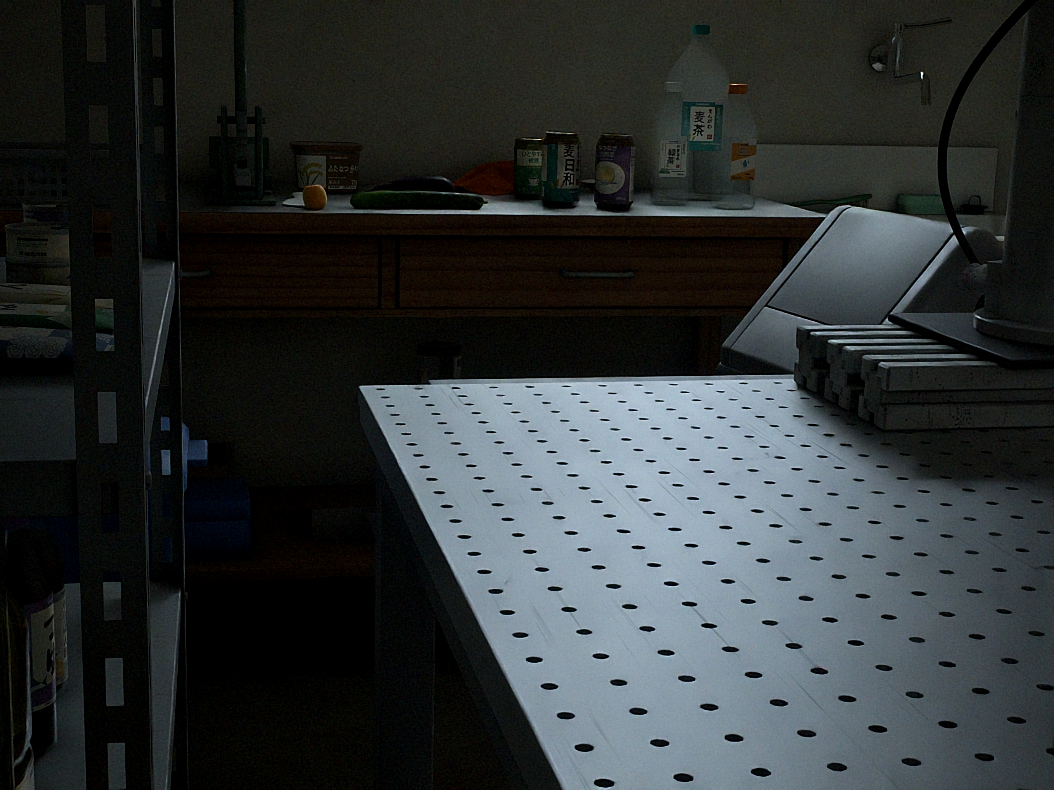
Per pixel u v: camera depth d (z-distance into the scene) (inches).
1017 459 35.54
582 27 118.32
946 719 21.16
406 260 98.54
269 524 110.19
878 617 25.02
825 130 123.62
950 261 76.89
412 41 116.14
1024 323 40.53
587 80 119.21
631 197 103.45
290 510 113.71
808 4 121.29
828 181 123.70
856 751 20.09
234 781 90.66
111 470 33.56
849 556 28.11
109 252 94.99
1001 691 22.18
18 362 42.13
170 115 65.57
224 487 104.61
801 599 25.92
